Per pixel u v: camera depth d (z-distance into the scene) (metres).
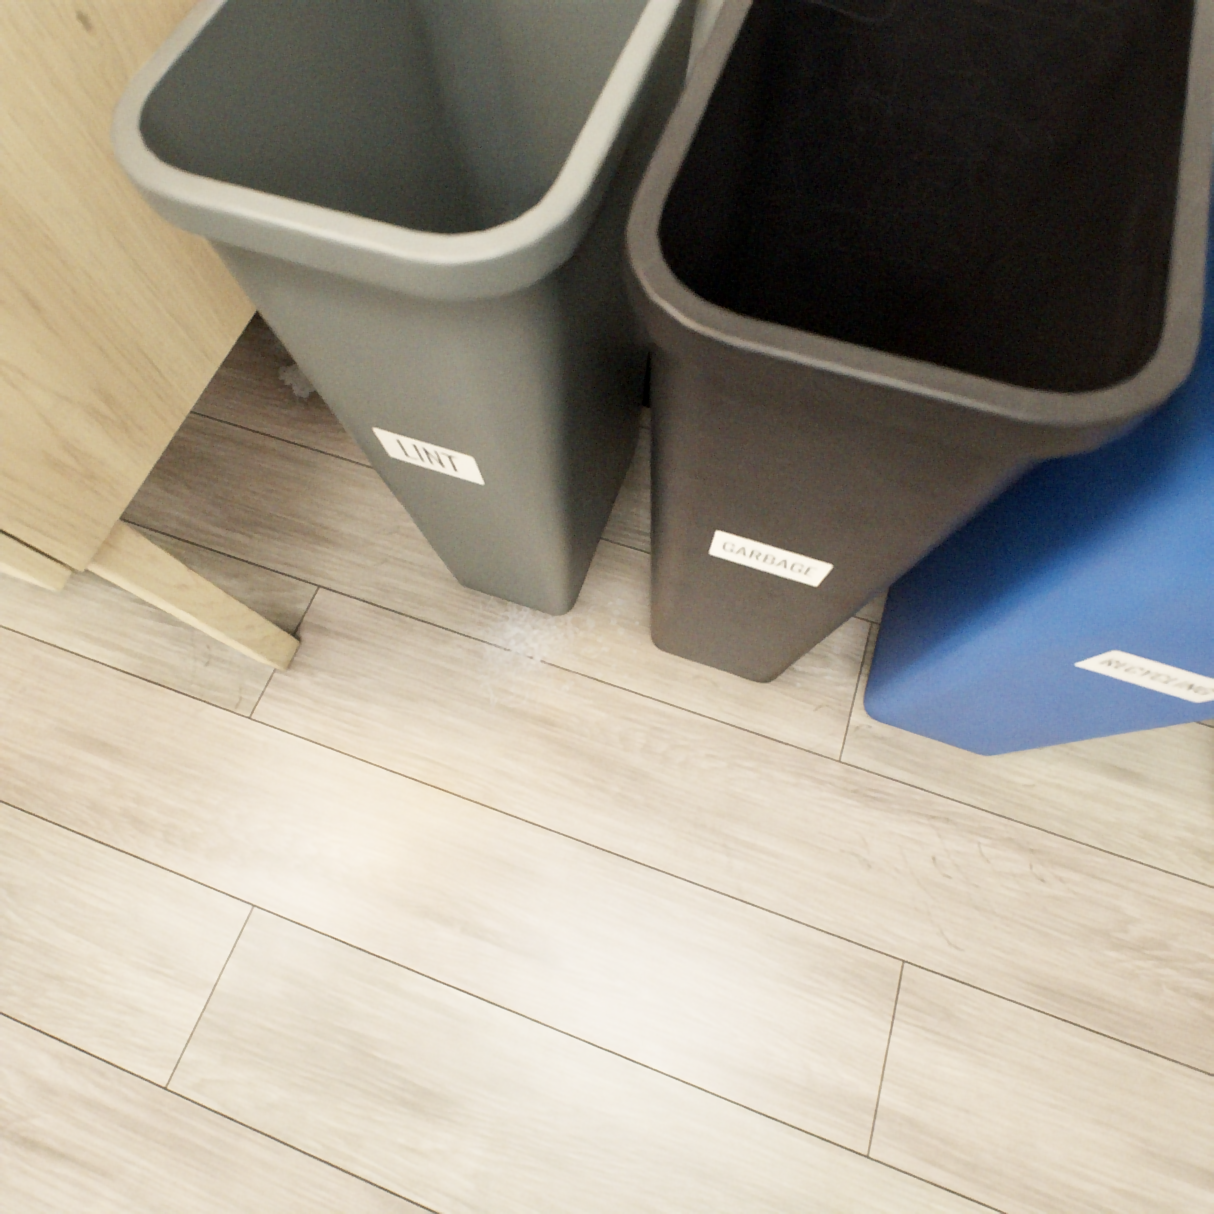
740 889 0.717
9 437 0.413
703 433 0.354
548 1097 0.656
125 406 0.482
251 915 0.716
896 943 0.697
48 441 0.437
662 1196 0.628
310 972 0.697
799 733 0.772
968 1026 0.671
